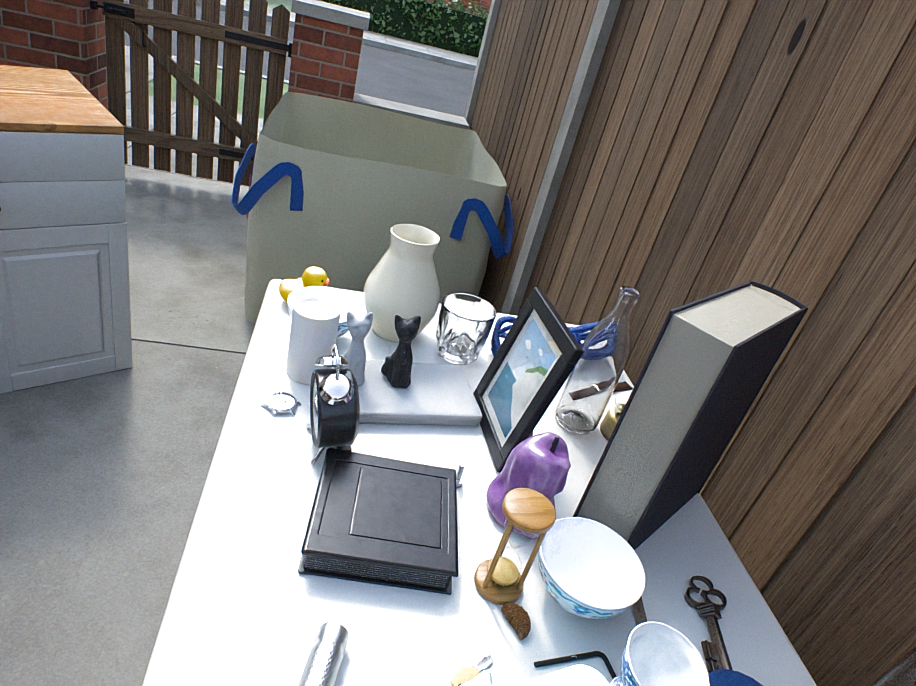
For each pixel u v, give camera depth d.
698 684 0.535
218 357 2.095
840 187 0.830
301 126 2.823
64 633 1.200
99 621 1.237
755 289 0.767
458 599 0.638
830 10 0.890
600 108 1.677
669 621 0.677
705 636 0.671
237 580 0.596
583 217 1.685
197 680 0.508
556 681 0.513
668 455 0.652
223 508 0.666
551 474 0.699
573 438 0.933
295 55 2.949
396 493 0.698
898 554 0.676
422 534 0.655
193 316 2.273
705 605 0.693
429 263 0.996
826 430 0.797
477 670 0.570
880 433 0.719
